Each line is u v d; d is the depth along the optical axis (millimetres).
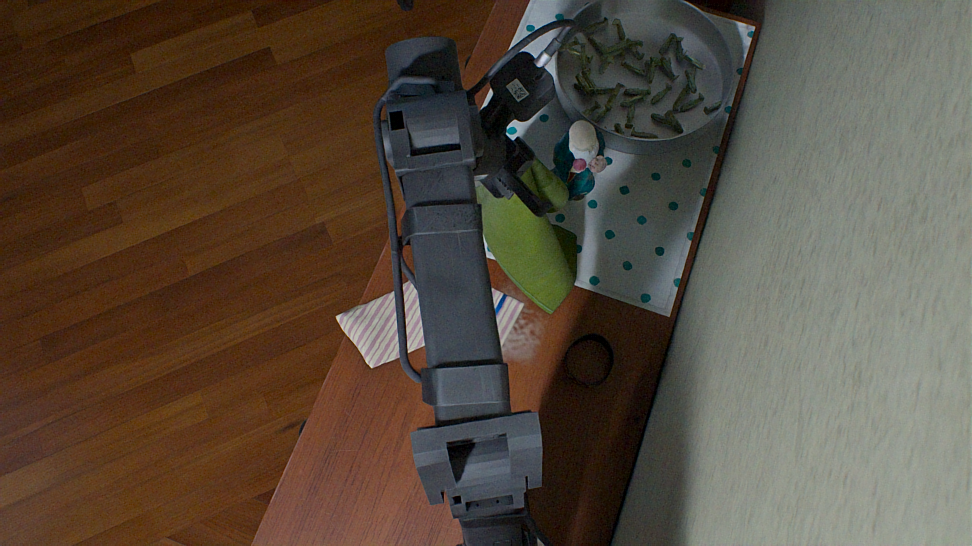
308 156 2025
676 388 810
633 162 1063
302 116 2067
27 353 1833
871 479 284
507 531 637
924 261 303
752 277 619
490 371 489
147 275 1905
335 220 1960
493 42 1133
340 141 2041
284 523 894
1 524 1696
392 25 2173
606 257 1013
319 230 1950
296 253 1928
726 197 925
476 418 485
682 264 1010
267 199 1980
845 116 499
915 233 321
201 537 1690
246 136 2045
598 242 1020
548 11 1152
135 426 1774
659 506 679
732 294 679
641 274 1005
